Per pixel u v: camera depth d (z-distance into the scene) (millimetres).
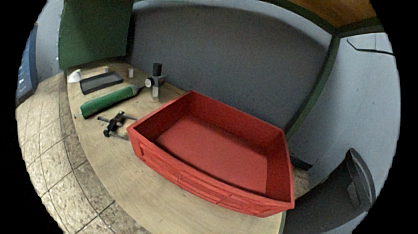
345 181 113
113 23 575
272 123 631
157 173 254
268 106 608
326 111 443
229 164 326
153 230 125
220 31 564
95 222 112
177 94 639
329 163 410
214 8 516
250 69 580
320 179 411
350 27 115
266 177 303
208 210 203
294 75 483
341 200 86
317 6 189
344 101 359
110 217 174
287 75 501
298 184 492
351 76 290
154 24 720
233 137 439
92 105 298
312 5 206
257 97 620
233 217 193
